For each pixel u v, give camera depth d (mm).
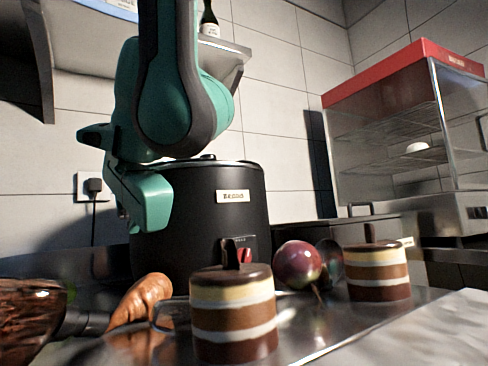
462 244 849
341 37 1652
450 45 1248
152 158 437
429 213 854
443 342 228
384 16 1499
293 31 1423
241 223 558
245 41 1232
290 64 1364
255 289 254
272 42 1324
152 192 414
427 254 834
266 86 1250
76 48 728
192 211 528
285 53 1359
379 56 1520
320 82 1463
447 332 244
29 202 719
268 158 1179
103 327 332
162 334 326
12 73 760
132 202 448
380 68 995
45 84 697
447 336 237
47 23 652
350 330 288
